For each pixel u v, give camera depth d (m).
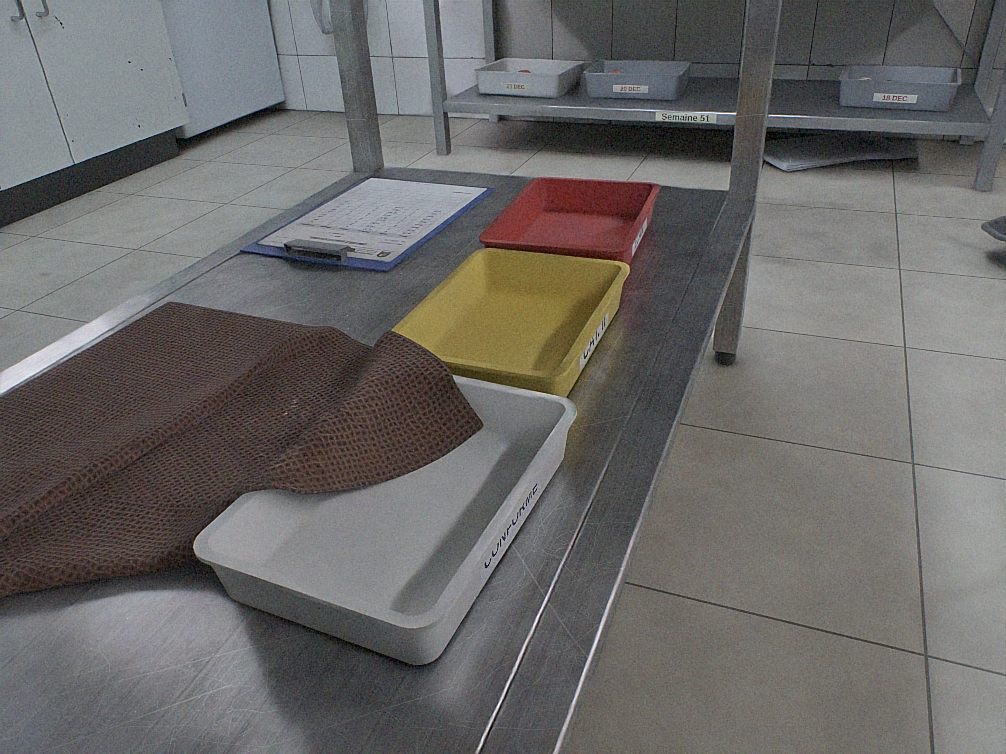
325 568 0.542
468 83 2.753
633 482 0.612
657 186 1.059
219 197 2.170
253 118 2.966
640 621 0.848
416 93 2.843
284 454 0.576
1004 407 1.153
